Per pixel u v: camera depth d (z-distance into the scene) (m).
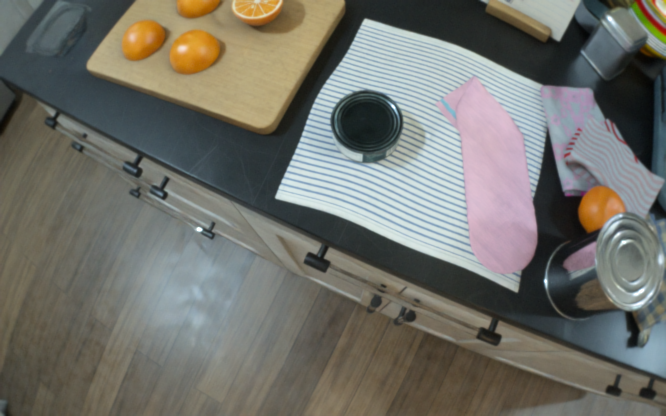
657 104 0.511
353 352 1.287
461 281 0.450
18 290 1.341
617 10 0.469
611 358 0.409
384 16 0.576
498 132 0.496
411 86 0.532
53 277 1.364
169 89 0.514
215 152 0.506
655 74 0.554
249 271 1.378
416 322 1.129
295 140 0.509
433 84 0.533
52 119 0.663
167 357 1.277
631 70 0.553
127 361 1.267
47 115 1.623
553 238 0.463
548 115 0.505
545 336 0.435
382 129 0.477
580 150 0.471
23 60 0.588
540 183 0.487
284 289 1.357
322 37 0.536
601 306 0.346
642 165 0.486
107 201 1.468
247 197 0.486
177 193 0.938
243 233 0.954
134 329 1.307
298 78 0.515
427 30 0.567
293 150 0.504
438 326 1.007
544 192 0.483
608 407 1.168
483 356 1.269
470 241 0.461
